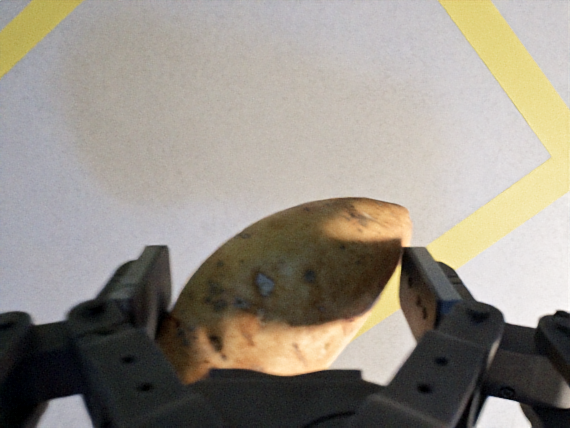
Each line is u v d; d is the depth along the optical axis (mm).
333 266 134
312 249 134
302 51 327
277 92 333
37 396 106
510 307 335
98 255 369
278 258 133
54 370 105
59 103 355
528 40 307
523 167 320
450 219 331
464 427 92
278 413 81
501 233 328
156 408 73
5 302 387
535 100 312
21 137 363
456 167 326
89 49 345
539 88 311
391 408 71
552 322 106
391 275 151
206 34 333
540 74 309
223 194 349
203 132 344
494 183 324
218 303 132
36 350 103
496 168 322
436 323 120
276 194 344
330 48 324
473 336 101
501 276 333
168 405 74
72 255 372
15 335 100
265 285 133
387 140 329
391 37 318
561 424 102
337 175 337
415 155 328
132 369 82
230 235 353
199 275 142
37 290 381
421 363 85
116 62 344
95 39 344
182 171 351
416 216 334
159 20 336
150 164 353
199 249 358
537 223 324
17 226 375
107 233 366
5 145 365
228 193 349
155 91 344
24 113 359
